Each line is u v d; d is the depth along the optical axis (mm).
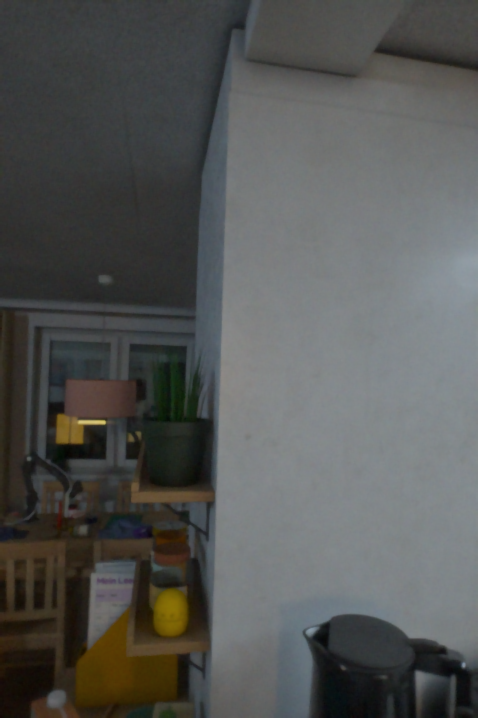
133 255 2317
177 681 1188
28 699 2320
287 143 786
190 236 1983
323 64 783
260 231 772
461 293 837
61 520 2644
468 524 824
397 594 795
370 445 795
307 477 773
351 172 806
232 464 751
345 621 661
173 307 3974
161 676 1112
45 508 3280
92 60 886
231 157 768
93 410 2592
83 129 1140
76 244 2148
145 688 1105
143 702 1103
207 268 1034
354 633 629
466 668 578
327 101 806
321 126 798
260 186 775
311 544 770
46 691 2387
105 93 991
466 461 827
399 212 820
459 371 831
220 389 751
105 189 1506
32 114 1077
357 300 800
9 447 3534
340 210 799
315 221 790
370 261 806
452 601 814
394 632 634
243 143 772
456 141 846
